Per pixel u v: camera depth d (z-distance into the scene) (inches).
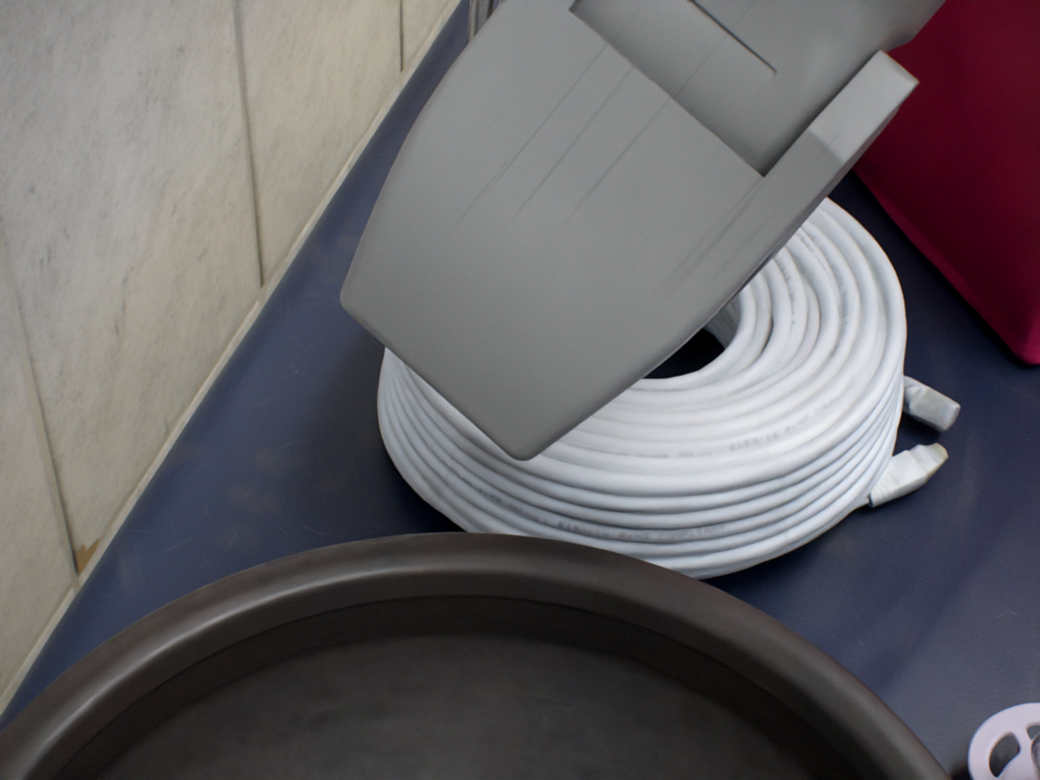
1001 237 25.06
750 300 23.44
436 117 16.29
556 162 16.13
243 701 18.30
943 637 22.32
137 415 33.17
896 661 22.05
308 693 18.58
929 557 23.27
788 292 23.38
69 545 31.94
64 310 29.26
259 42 34.15
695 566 21.75
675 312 16.05
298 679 18.51
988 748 20.69
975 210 25.52
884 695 21.68
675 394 21.90
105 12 27.99
